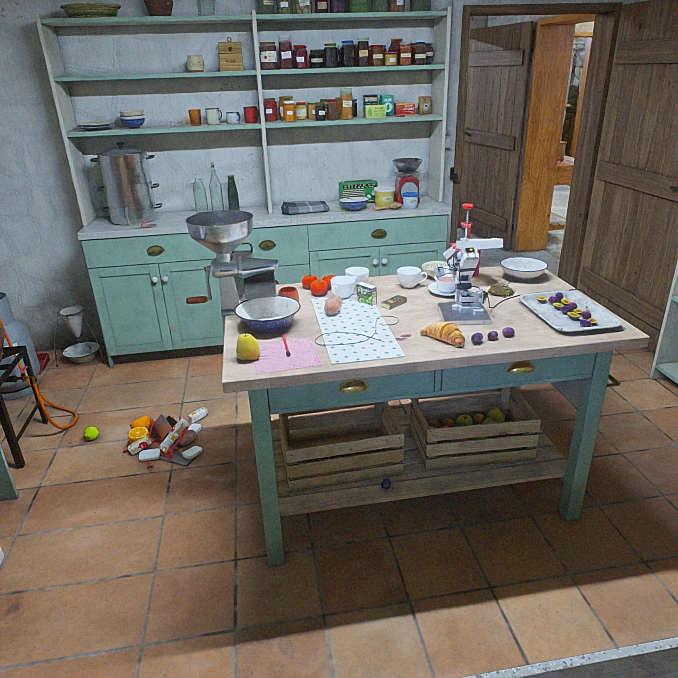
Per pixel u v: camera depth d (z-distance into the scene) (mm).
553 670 822
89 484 2566
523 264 2458
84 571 2117
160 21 2971
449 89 3561
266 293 2057
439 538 2214
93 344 3766
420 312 2098
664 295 3373
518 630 1847
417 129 3633
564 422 2897
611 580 2012
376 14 3096
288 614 1925
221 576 2078
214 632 1872
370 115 3375
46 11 3043
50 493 2519
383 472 2236
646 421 2884
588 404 2034
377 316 2067
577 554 2122
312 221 3363
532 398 3111
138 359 3629
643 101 3376
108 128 3272
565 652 1773
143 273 3339
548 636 1824
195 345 3590
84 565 2143
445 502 2394
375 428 2518
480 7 3375
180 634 1869
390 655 1781
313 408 1856
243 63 3307
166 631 1880
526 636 1826
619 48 3508
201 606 1964
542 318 1973
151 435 2889
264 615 1925
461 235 6087
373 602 1958
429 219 3491
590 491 2429
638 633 1824
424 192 3817
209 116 3250
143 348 3540
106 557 2176
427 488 2185
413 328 1973
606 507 2340
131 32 3149
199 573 2094
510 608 1921
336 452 2148
